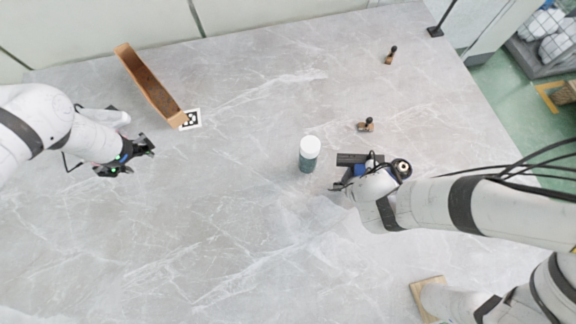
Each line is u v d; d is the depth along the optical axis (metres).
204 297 0.709
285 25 1.102
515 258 0.738
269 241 0.764
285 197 0.814
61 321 0.689
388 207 0.352
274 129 0.908
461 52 1.768
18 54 1.079
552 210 0.184
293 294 0.710
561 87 1.864
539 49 1.900
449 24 1.486
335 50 1.046
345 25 1.099
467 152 0.867
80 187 0.834
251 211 0.799
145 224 0.786
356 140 0.889
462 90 0.964
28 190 0.832
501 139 0.885
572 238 0.179
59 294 0.715
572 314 0.264
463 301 0.520
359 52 1.040
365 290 0.711
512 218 0.211
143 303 0.704
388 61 0.998
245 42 1.067
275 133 0.902
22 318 0.693
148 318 0.691
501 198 0.221
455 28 1.529
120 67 1.024
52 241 0.770
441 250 0.749
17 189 0.833
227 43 1.066
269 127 0.912
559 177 0.285
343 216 0.790
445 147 0.875
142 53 1.051
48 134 0.302
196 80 0.995
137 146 0.549
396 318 0.685
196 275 0.730
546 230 0.191
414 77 0.990
